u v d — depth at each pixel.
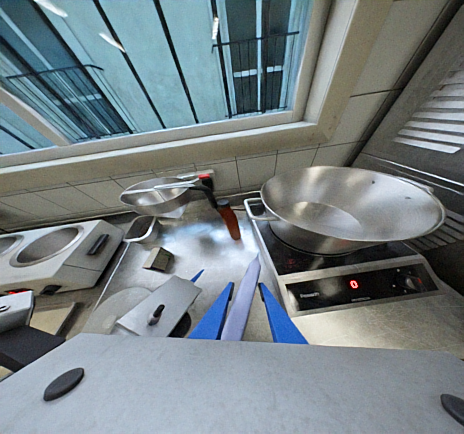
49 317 0.365
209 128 0.438
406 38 0.282
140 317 0.131
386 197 0.311
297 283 0.289
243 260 0.429
